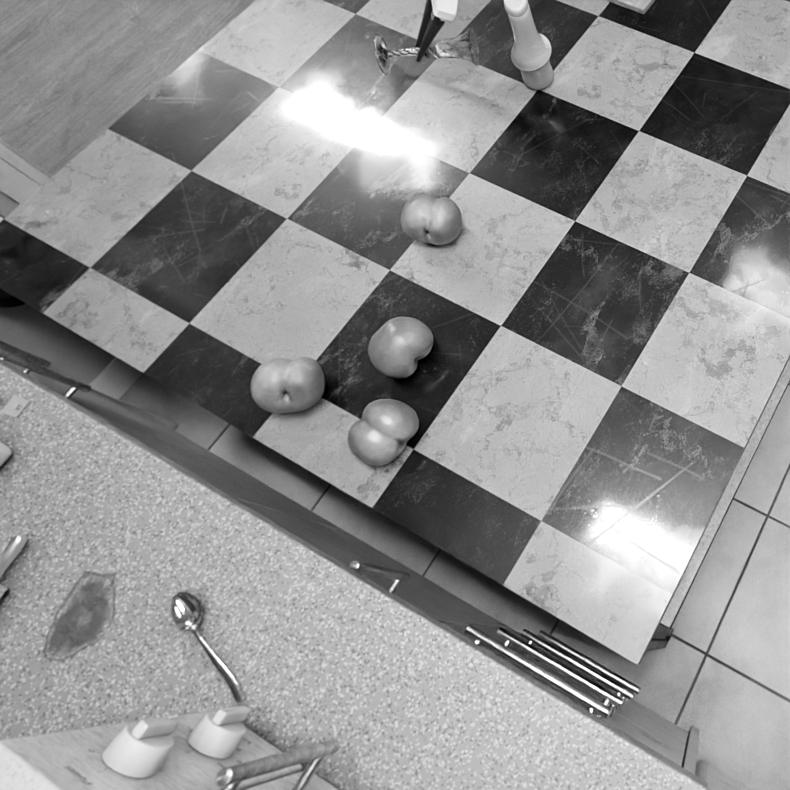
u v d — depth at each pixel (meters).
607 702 0.940
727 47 1.365
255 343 1.077
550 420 1.024
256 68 1.334
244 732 0.630
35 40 2.382
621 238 1.166
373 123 1.275
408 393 1.041
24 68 2.324
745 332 1.089
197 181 1.214
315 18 1.396
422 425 1.019
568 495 0.975
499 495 0.975
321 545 1.157
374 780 0.691
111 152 1.242
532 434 1.014
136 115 1.280
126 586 0.770
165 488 0.818
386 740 0.706
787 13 1.408
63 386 1.336
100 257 1.145
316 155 1.241
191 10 2.451
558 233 1.170
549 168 1.230
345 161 1.235
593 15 1.403
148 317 1.096
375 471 0.989
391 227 1.173
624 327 1.092
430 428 1.017
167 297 1.112
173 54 2.356
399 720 0.714
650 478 0.986
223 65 1.337
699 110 1.292
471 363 1.063
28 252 1.148
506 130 1.269
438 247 1.156
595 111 1.290
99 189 1.206
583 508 0.967
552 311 1.104
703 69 1.338
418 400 1.037
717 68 1.340
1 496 0.813
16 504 0.809
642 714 1.255
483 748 0.704
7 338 1.514
